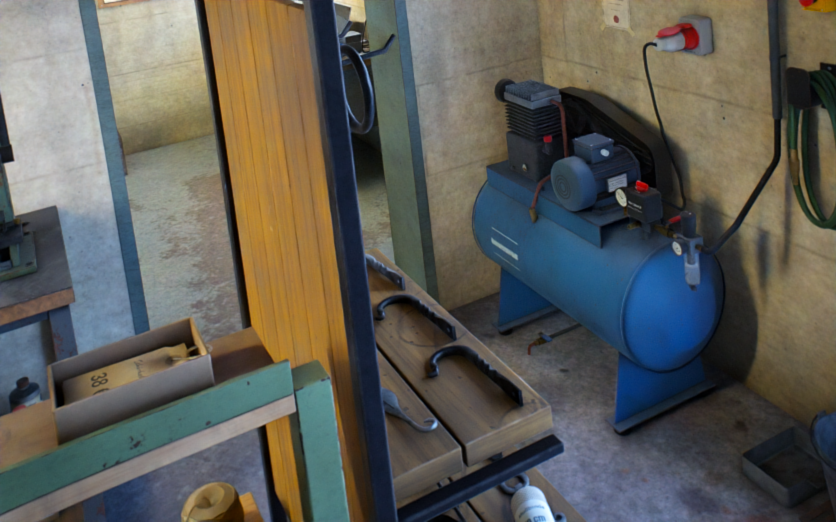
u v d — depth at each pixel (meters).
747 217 2.586
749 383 2.707
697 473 2.380
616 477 2.395
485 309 3.336
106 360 0.741
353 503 0.859
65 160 2.648
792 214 2.429
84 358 0.732
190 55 5.981
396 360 0.983
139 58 5.825
